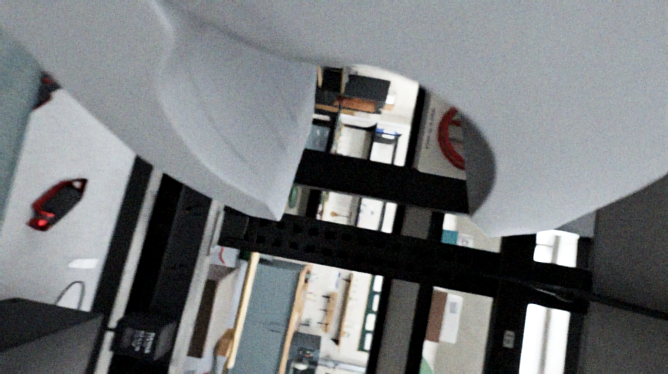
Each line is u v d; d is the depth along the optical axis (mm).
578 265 509
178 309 359
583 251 505
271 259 3584
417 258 412
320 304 3969
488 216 64
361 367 3749
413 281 409
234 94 65
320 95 6592
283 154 88
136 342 325
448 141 368
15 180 261
